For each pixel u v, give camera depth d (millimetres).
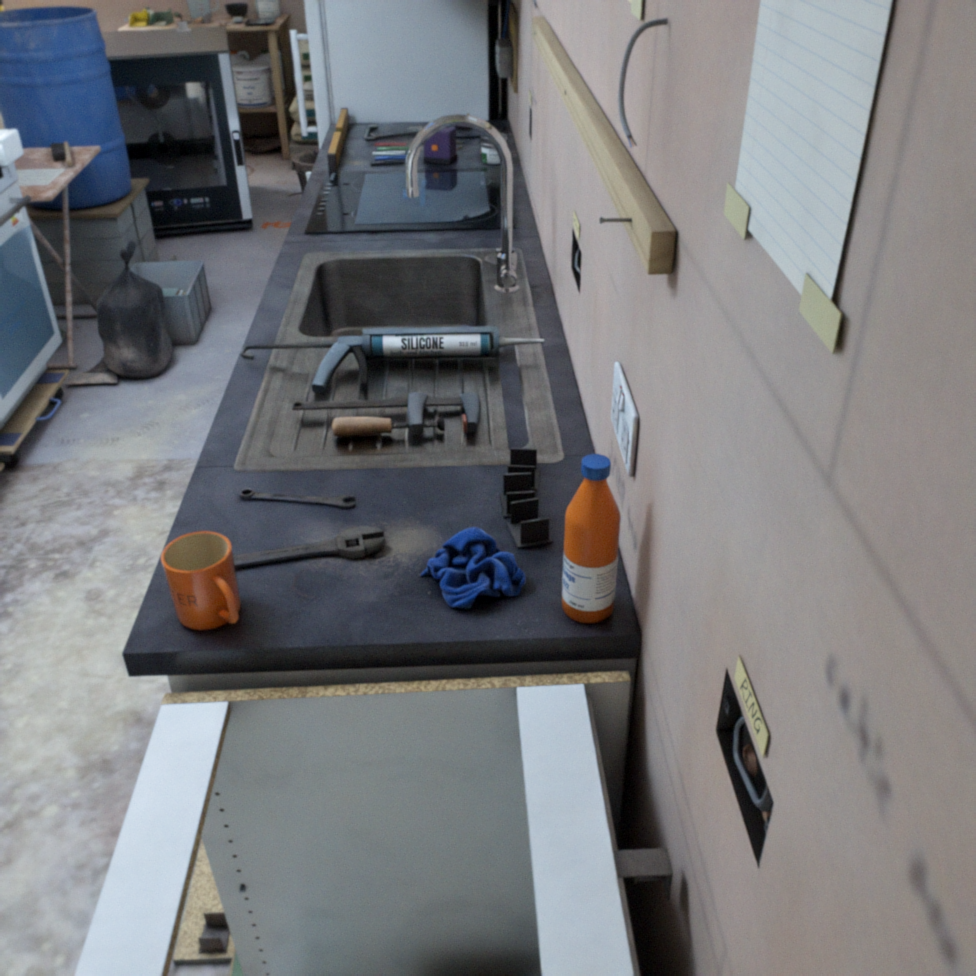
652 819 1135
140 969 867
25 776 2133
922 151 435
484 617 1188
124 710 2294
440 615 1192
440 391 1691
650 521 1090
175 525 1358
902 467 466
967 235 400
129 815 1007
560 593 1225
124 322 3550
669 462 982
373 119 3350
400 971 1469
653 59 994
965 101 398
